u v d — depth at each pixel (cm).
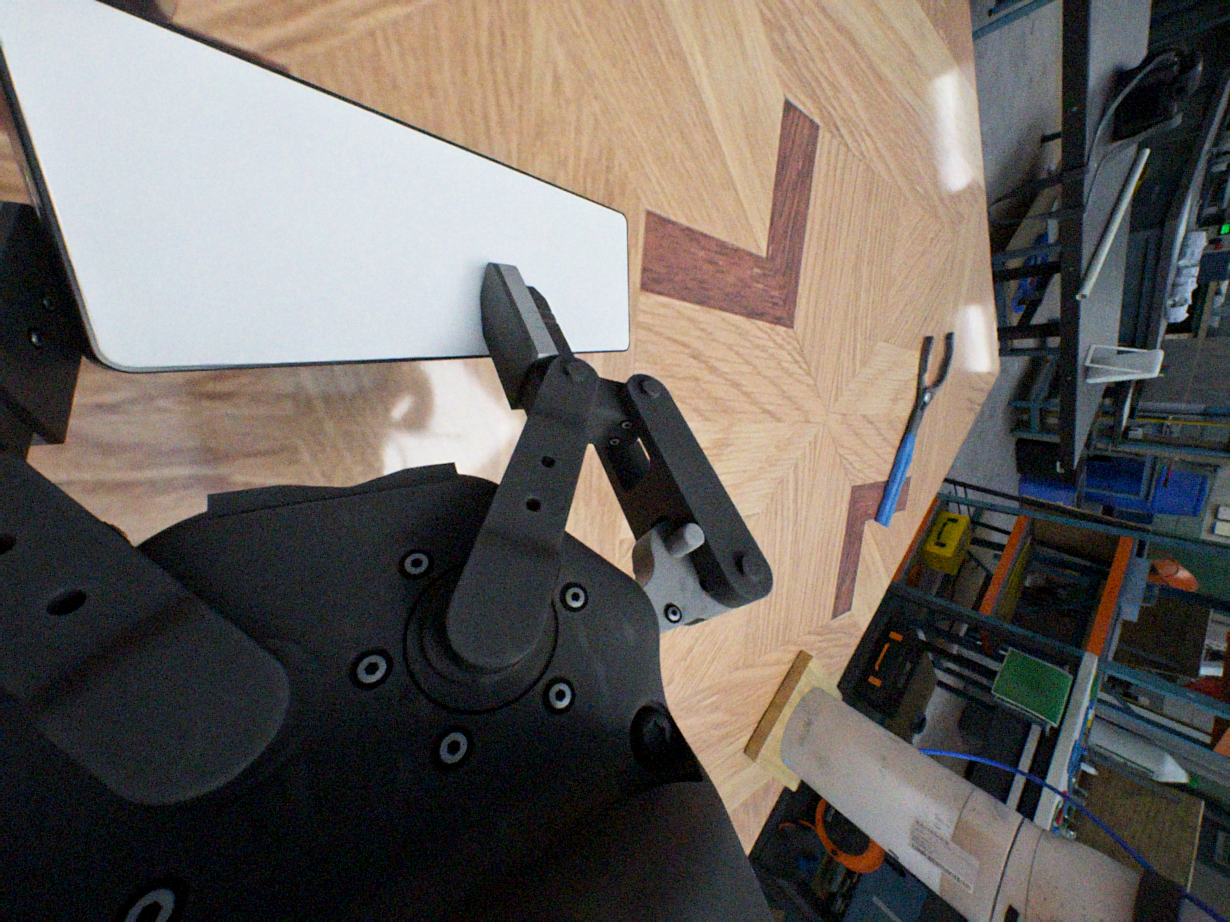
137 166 6.6
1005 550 205.9
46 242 6.8
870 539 53.2
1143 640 201.0
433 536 6.2
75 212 6.2
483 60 19.5
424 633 5.3
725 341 31.9
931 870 33.0
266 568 5.2
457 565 6.1
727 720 40.1
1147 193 200.2
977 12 204.9
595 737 5.5
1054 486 389.9
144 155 6.7
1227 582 521.1
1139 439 316.9
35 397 6.3
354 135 9.0
